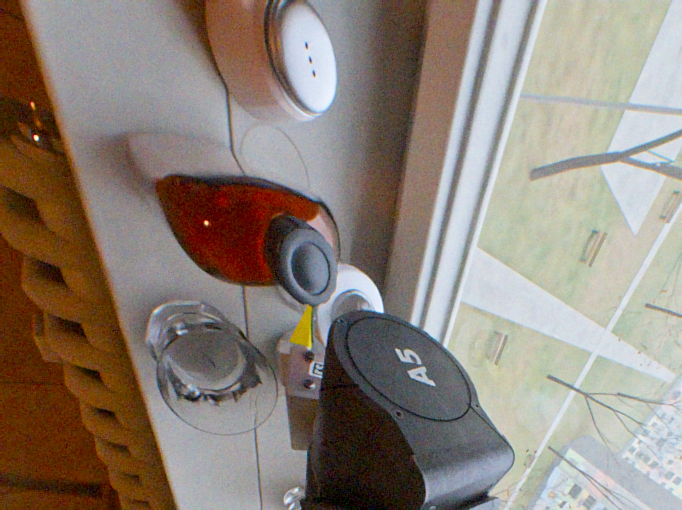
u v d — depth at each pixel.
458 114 0.239
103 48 0.178
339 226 0.310
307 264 0.140
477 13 0.211
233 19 0.173
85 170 0.198
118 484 0.539
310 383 0.164
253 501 0.439
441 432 0.088
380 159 0.300
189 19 0.191
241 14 0.168
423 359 0.105
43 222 0.335
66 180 0.317
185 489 0.363
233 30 0.176
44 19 0.164
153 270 0.243
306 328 0.211
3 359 0.743
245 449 0.384
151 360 0.274
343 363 0.082
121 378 0.437
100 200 0.208
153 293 0.250
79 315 0.378
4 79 0.560
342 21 0.232
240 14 0.168
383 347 0.096
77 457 0.945
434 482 0.077
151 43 0.187
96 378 0.449
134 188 0.214
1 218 0.324
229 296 0.284
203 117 0.216
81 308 0.375
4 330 0.719
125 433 0.479
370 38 0.247
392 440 0.081
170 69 0.197
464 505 0.109
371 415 0.082
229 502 0.414
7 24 0.535
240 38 0.174
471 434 0.096
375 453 0.090
